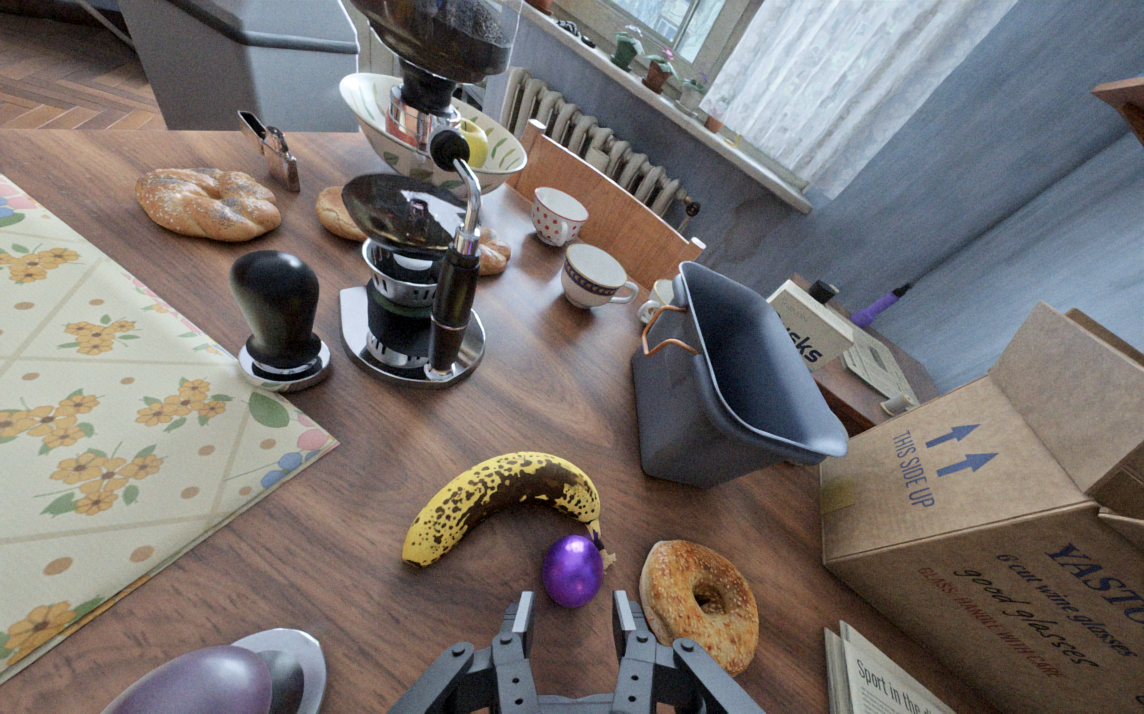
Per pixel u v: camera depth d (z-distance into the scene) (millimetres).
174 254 270
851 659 282
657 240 582
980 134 1047
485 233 430
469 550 231
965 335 931
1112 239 766
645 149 1490
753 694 252
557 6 1485
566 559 218
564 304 452
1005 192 1082
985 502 276
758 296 386
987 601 292
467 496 219
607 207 603
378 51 1907
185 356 227
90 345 209
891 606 344
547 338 397
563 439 320
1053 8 888
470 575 223
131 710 92
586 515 261
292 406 237
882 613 354
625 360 434
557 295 458
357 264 343
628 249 610
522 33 1481
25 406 182
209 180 300
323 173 407
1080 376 251
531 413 322
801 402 300
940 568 298
